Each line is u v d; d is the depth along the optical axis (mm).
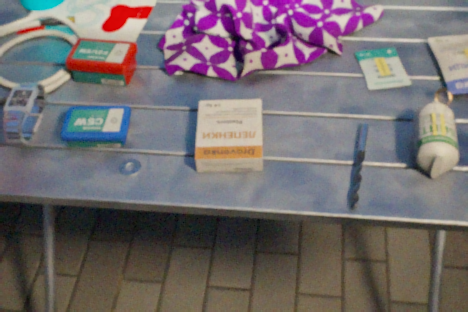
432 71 802
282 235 1487
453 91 763
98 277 1439
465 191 672
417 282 1385
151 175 712
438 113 689
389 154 713
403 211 660
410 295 1365
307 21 827
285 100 782
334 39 827
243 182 698
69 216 1560
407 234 1469
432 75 797
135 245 1492
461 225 647
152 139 750
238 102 752
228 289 1399
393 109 761
